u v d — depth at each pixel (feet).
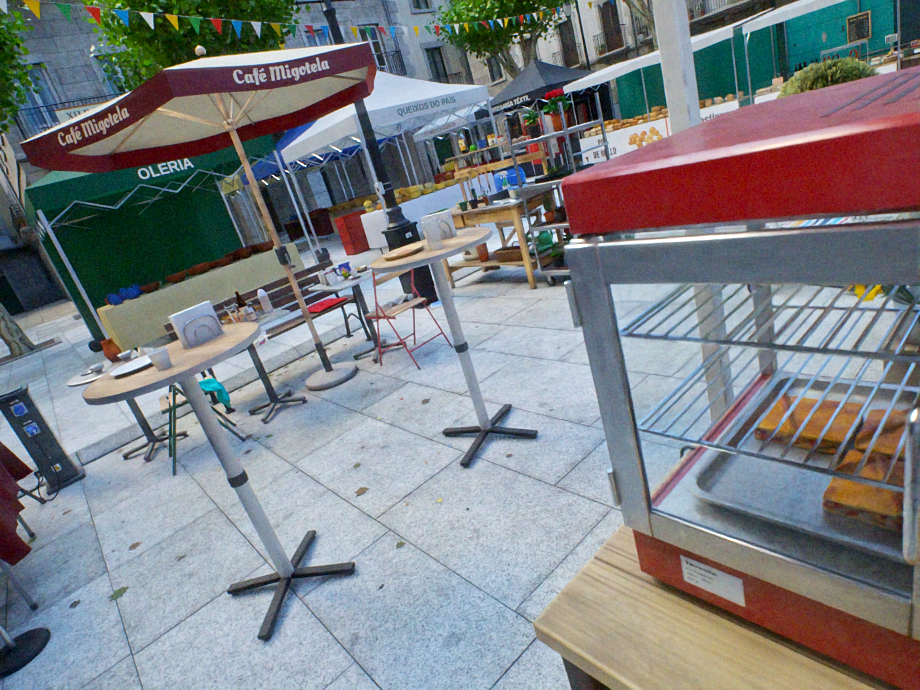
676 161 1.369
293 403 13.799
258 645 6.403
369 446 10.397
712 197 1.333
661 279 1.494
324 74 10.167
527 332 13.787
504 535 7.001
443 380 12.407
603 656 1.974
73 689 6.538
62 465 12.868
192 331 6.279
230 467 6.534
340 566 7.143
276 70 9.598
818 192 1.159
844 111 1.286
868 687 1.622
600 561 2.400
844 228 1.120
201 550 8.657
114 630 7.384
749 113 1.973
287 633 6.456
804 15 38.059
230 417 14.158
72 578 8.945
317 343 14.266
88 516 11.000
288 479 10.073
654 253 1.474
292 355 17.484
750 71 42.176
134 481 12.021
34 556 10.037
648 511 1.960
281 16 41.675
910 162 1.022
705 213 1.364
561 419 9.324
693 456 2.366
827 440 2.098
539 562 6.392
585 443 8.423
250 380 16.530
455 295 19.425
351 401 12.802
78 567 9.224
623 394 1.791
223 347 5.778
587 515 6.908
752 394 2.691
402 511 8.124
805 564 1.561
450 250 7.417
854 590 1.468
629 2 56.683
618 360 1.746
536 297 16.396
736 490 2.083
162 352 5.558
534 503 7.429
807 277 1.212
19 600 8.758
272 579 7.212
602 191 1.559
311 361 16.833
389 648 5.832
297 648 6.194
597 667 1.956
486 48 70.126
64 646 7.352
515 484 7.957
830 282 1.181
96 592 8.364
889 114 1.055
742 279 1.325
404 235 18.313
